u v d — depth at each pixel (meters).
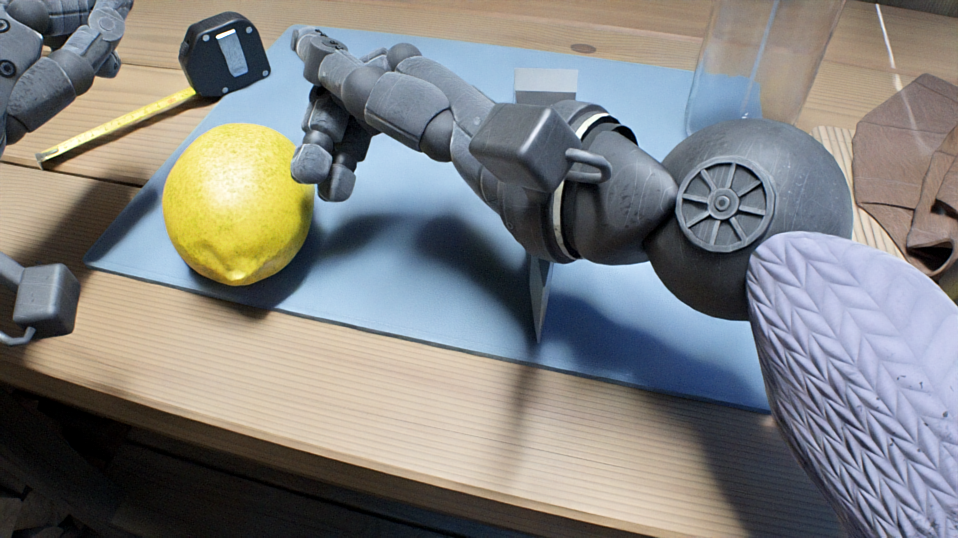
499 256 0.339
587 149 0.223
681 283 0.203
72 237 0.361
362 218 0.360
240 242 0.284
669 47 0.490
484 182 0.247
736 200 0.181
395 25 0.520
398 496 0.288
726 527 0.245
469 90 0.259
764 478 0.258
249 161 0.290
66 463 0.760
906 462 0.153
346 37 0.500
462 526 0.855
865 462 0.161
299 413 0.283
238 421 0.280
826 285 0.169
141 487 0.893
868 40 0.501
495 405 0.284
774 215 0.178
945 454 0.148
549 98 0.365
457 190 0.375
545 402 0.285
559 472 0.263
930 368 0.155
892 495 0.156
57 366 0.300
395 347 0.306
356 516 0.866
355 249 0.344
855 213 0.359
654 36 0.507
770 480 0.257
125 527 0.853
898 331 0.160
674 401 0.284
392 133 0.260
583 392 0.288
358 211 0.364
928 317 0.161
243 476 0.919
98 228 0.366
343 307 0.318
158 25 0.536
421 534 0.849
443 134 0.251
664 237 0.201
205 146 0.293
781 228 0.178
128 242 0.351
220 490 0.892
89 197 0.385
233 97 0.447
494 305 0.317
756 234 0.178
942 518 0.147
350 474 0.282
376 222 0.358
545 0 0.546
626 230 0.204
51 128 0.437
